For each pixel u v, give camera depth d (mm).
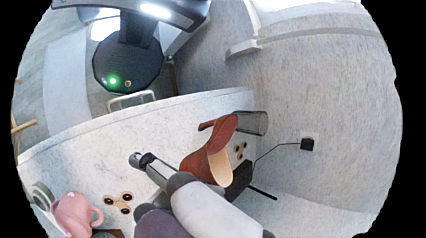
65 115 477
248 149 418
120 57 594
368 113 103
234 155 363
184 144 242
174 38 640
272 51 354
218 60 596
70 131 106
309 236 164
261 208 426
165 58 1045
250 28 354
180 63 935
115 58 571
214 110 286
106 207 130
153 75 782
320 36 179
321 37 178
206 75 719
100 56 492
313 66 251
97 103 696
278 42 318
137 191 179
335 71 188
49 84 290
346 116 190
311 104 301
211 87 718
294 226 255
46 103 293
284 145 436
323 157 286
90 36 487
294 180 413
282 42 305
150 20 407
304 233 193
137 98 936
